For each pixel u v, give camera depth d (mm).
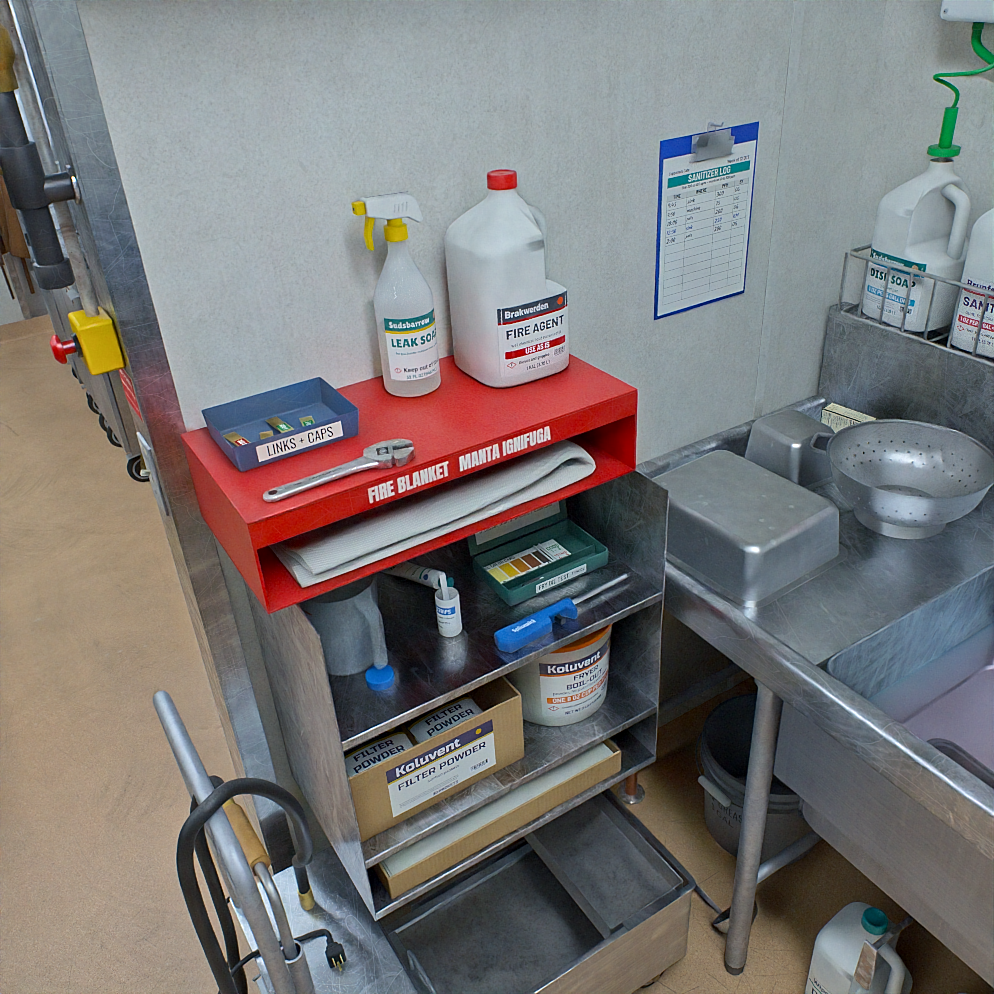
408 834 1422
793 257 1861
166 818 2291
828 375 2013
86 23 1060
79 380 4257
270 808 1726
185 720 2576
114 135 1123
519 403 1350
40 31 1038
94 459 3927
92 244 1183
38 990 1928
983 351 1574
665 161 1579
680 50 1508
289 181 1259
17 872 2179
